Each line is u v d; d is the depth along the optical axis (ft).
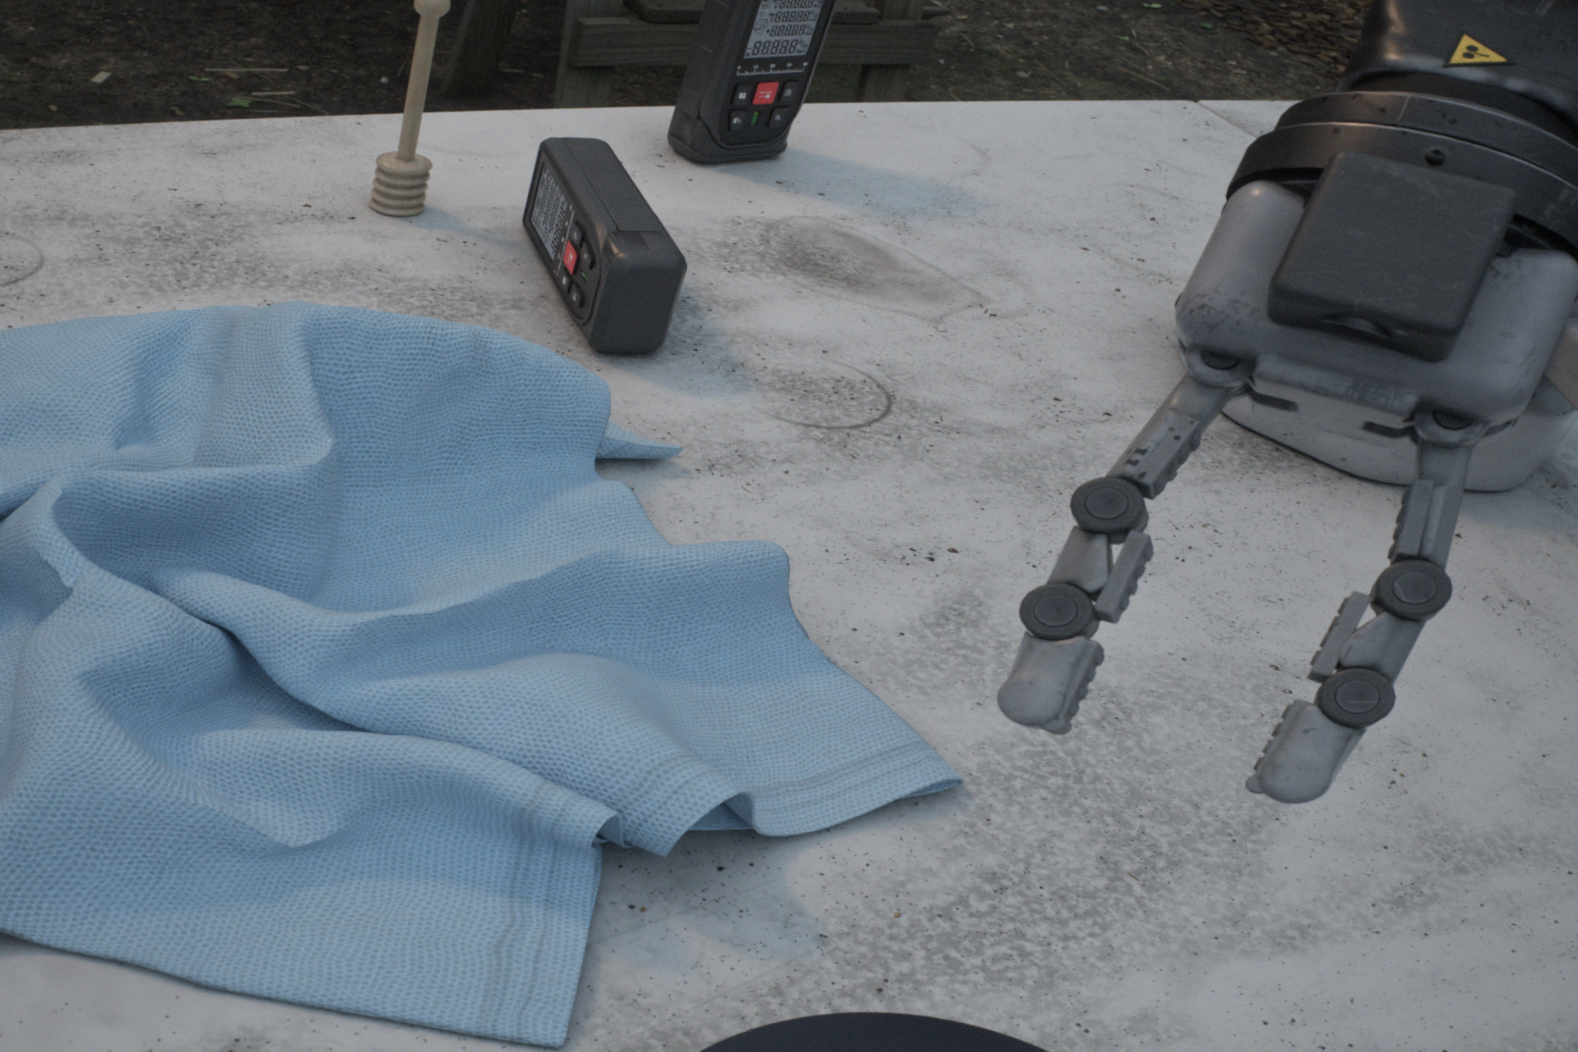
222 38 8.379
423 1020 1.311
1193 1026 1.452
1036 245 2.670
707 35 2.559
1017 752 1.704
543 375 1.873
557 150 2.284
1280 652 1.919
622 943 1.420
